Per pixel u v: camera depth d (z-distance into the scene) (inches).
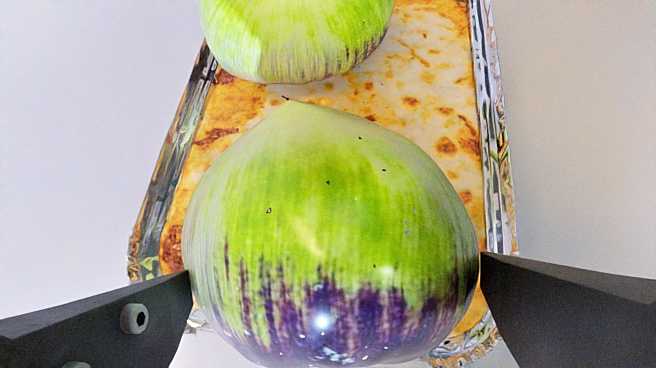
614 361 2.33
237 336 3.61
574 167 8.28
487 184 6.84
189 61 10.58
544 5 10.69
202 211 3.93
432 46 8.63
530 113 9.01
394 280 3.11
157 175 7.12
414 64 8.38
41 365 2.37
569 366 2.77
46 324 2.49
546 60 9.73
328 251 3.07
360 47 7.01
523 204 7.98
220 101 8.37
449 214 3.59
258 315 3.28
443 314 3.38
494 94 7.56
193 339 7.22
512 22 10.43
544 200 7.99
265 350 3.46
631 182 8.01
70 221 8.56
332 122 3.84
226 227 3.45
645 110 8.84
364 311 3.11
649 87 9.14
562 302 2.83
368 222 3.16
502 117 7.10
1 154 9.64
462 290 3.52
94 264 8.04
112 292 3.39
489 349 5.43
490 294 4.01
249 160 3.66
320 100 8.08
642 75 9.33
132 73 10.56
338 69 7.28
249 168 3.59
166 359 3.71
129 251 6.44
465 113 7.72
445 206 3.61
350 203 3.20
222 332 3.86
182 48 10.85
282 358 3.49
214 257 3.50
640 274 7.12
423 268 3.20
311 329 3.14
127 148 9.38
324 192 3.23
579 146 8.51
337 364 3.41
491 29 8.18
